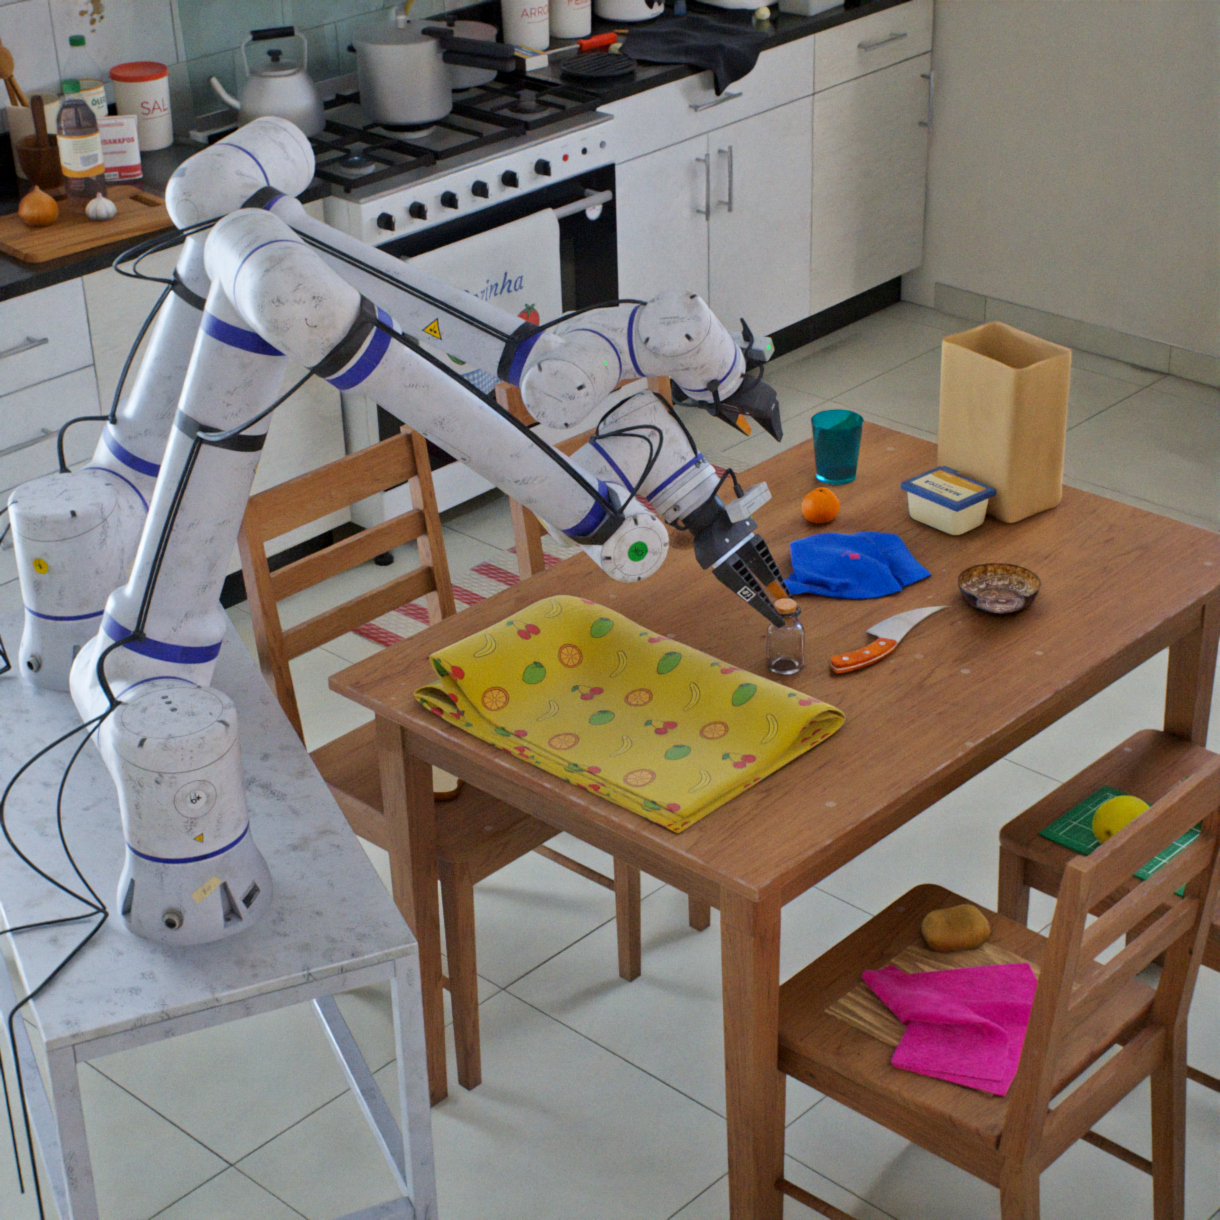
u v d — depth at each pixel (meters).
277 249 2.926
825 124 6.137
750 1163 3.214
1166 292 6.150
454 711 3.286
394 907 3.135
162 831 3.023
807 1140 3.660
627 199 5.673
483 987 4.015
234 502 3.098
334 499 3.789
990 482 3.783
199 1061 3.870
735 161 5.921
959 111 6.394
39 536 3.567
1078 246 6.285
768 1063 3.157
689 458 3.324
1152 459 5.774
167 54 5.297
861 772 3.148
